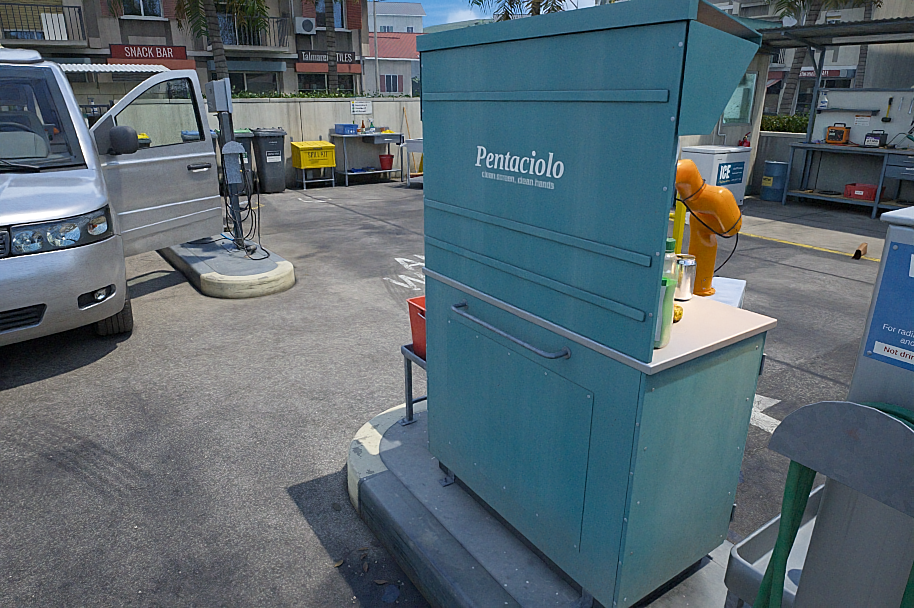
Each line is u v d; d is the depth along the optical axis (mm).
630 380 1306
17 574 1897
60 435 2707
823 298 4580
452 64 1638
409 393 2498
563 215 1386
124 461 2515
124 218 4285
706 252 2050
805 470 871
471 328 1807
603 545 1481
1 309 2933
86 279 3208
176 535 2086
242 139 9220
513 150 1492
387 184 10711
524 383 1630
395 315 4231
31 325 3088
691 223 2059
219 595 1831
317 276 5163
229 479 2401
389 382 3232
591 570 1538
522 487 1731
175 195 4645
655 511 1452
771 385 3177
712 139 8651
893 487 724
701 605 1607
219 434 2726
